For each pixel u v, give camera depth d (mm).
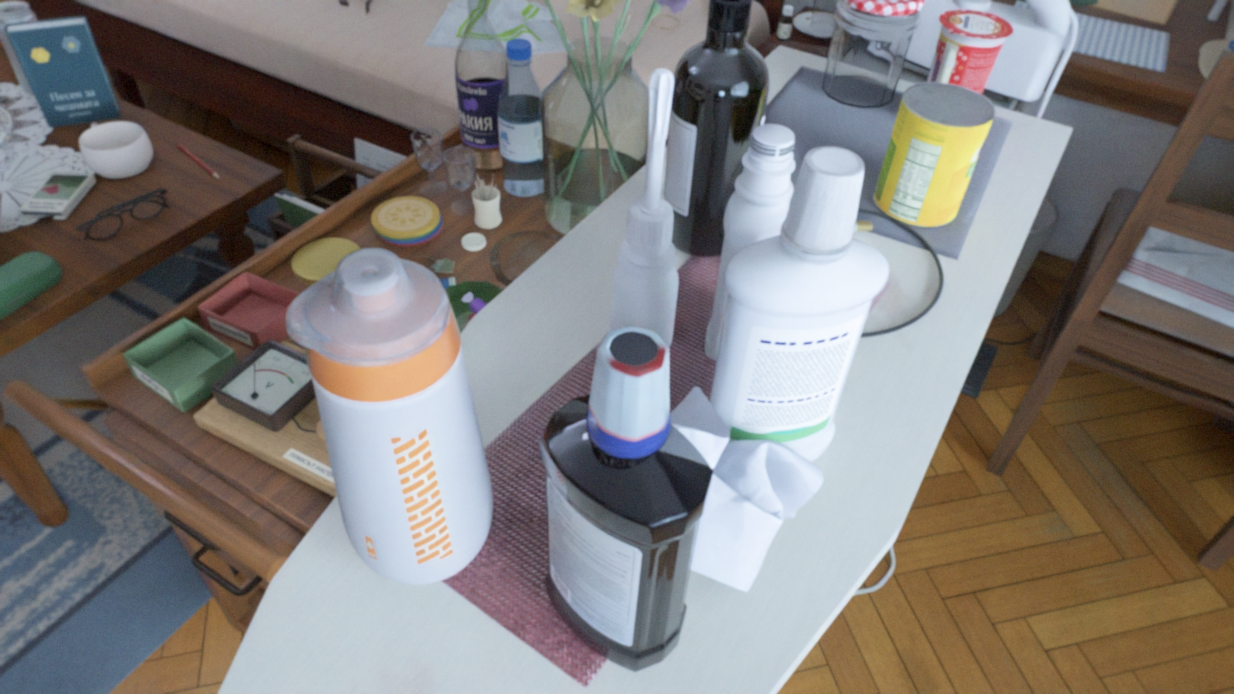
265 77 1917
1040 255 2047
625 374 316
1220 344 1284
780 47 1009
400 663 444
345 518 441
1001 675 1330
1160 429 1722
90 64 1467
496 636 457
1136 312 1326
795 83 940
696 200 658
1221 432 1722
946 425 1709
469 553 463
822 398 506
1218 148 1729
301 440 835
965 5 942
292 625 457
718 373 500
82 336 1795
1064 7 901
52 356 1749
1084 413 1747
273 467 840
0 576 1385
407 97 1665
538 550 496
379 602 469
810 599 480
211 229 1359
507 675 442
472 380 594
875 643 1362
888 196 750
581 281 678
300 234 1076
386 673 440
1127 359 1358
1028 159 841
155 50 2098
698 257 705
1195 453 1679
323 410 385
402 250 1100
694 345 627
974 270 707
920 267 707
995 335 1912
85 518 1470
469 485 432
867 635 1371
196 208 1350
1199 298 1322
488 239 1123
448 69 1663
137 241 1283
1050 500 1582
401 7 1873
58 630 1321
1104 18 1388
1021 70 921
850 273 441
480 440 441
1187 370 1316
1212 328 1288
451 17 1837
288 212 1634
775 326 455
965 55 801
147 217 1320
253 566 697
